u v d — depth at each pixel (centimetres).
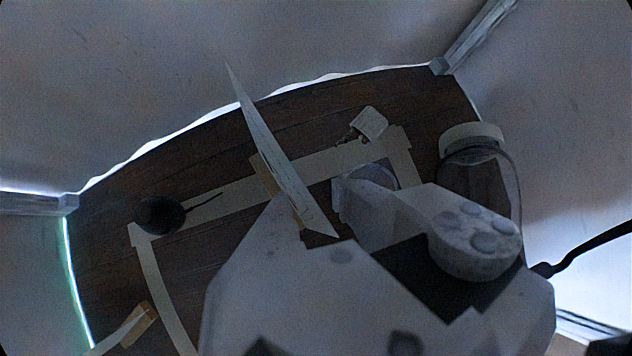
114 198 20.3
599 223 10.3
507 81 19.9
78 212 18.7
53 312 10.9
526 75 16.3
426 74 29.0
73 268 16.3
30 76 5.5
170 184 21.7
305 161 23.6
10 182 8.9
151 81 13.8
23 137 7.6
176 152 22.8
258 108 24.9
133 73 11.6
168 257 19.6
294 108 25.2
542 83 14.3
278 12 13.8
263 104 25.1
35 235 12.4
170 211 17.1
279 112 24.9
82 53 7.0
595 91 8.6
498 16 14.3
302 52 20.3
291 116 24.9
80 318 14.1
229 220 21.5
